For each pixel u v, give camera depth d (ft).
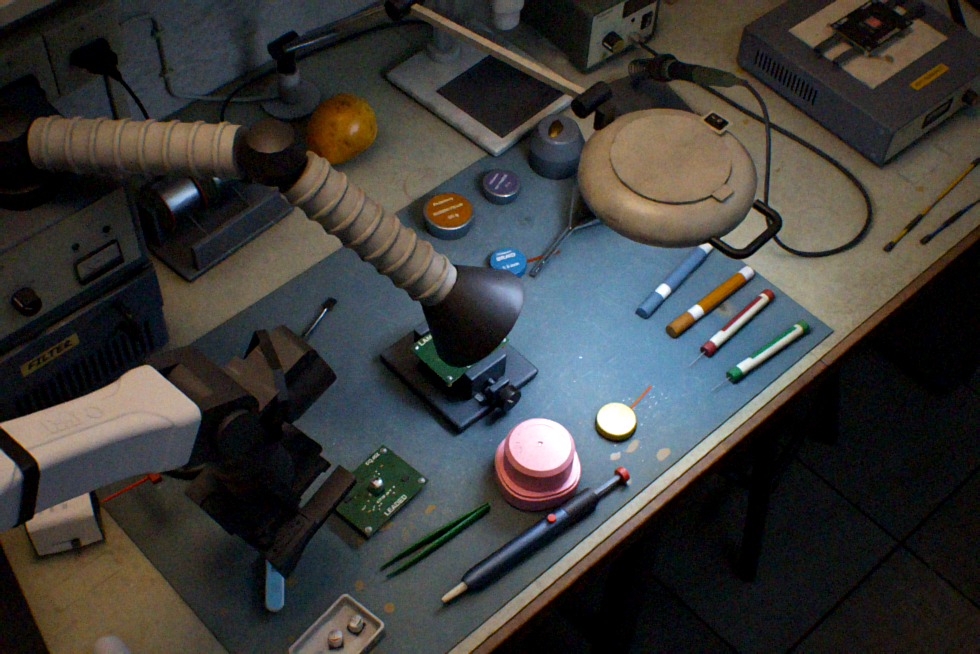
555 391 4.584
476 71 5.436
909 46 5.363
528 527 4.273
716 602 6.968
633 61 5.305
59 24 4.567
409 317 4.751
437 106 5.312
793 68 5.321
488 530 4.262
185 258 4.846
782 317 4.804
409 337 4.650
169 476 4.341
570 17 5.370
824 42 5.296
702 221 3.806
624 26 5.461
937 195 5.188
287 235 4.964
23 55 4.523
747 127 5.373
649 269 4.915
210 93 5.409
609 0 5.303
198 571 4.146
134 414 3.099
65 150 3.720
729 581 7.041
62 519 4.039
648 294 4.846
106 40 4.698
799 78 5.332
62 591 4.100
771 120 5.401
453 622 4.074
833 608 6.974
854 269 4.955
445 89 5.369
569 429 4.496
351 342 4.678
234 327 4.700
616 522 4.301
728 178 3.883
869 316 4.828
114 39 4.754
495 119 5.278
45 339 4.132
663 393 4.594
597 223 5.039
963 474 7.471
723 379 4.636
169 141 3.671
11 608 3.985
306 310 4.754
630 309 4.803
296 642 3.964
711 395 4.595
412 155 5.224
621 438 4.459
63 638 4.011
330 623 4.049
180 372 3.291
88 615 4.057
